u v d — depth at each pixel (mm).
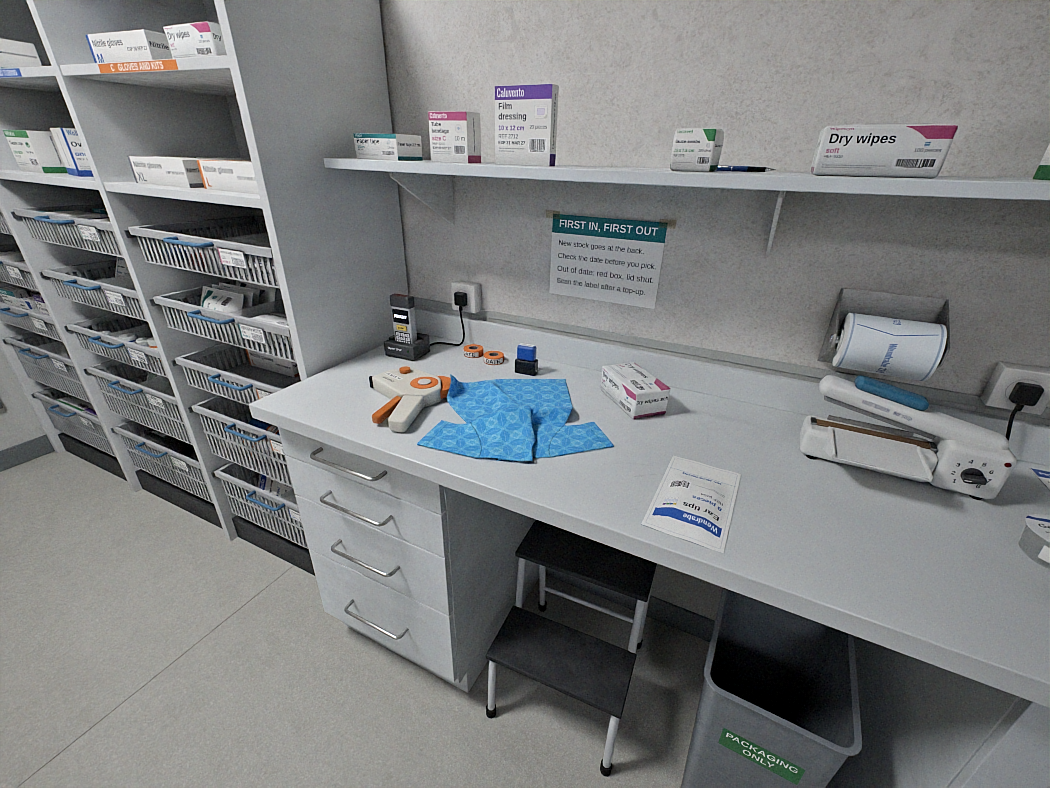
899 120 890
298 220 1154
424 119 1310
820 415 1128
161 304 1483
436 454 957
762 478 912
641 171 853
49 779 1227
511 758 1280
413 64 1262
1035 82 802
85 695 1408
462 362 1380
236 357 1794
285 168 1097
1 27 1567
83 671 1471
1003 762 688
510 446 971
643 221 1155
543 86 948
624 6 1007
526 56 1130
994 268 914
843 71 897
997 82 820
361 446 994
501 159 1048
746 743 982
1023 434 972
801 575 702
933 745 826
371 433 1023
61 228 1581
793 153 978
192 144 1513
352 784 1222
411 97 1302
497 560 1399
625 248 1200
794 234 1032
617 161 1132
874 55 871
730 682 1360
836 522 807
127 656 1514
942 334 879
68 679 1449
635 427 1072
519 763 1270
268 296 1578
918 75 857
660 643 1589
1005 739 673
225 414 1770
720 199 1068
